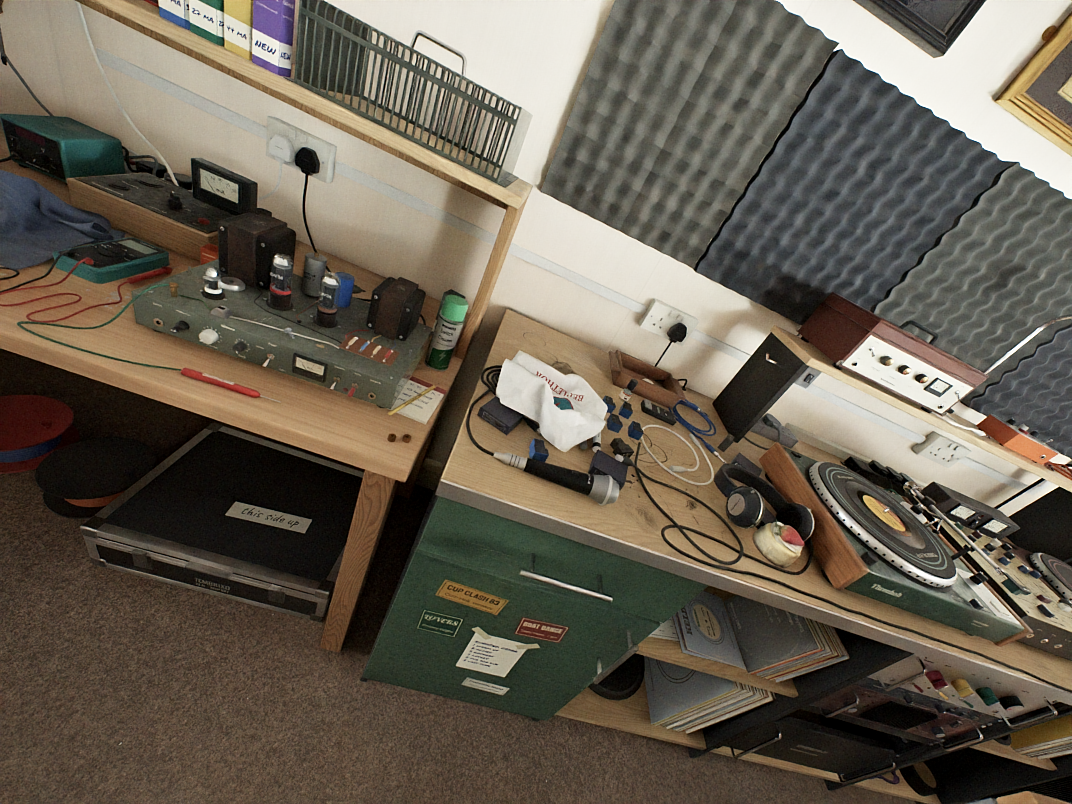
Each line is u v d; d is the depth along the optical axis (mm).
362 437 647
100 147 860
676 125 902
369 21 847
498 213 1041
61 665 842
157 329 626
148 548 937
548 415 723
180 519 1001
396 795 898
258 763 850
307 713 941
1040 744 1117
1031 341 1146
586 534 619
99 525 921
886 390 1024
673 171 961
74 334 574
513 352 963
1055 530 1336
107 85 864
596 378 1043
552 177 971
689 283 1116
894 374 949
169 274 757
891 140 906
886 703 985
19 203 674
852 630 730
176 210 806
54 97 948
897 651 837
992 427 1147
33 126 783
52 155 802
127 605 957
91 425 1241
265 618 1048
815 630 938
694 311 1159
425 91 848
